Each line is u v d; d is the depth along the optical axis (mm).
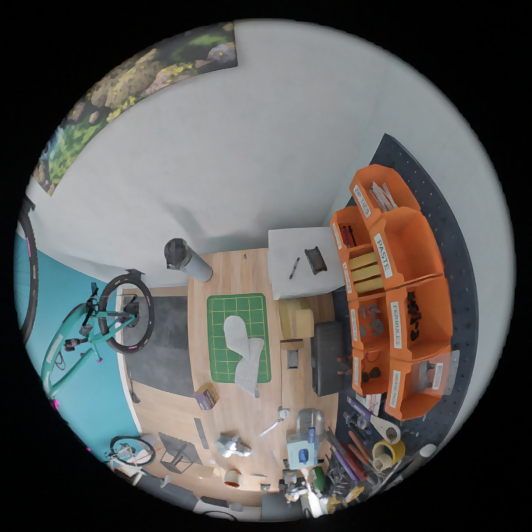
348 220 350
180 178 376
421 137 92
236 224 660
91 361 755
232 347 521
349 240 345
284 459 333
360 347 239
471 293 63
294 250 459
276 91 168
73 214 283
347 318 459
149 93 87
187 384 1264
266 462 330
